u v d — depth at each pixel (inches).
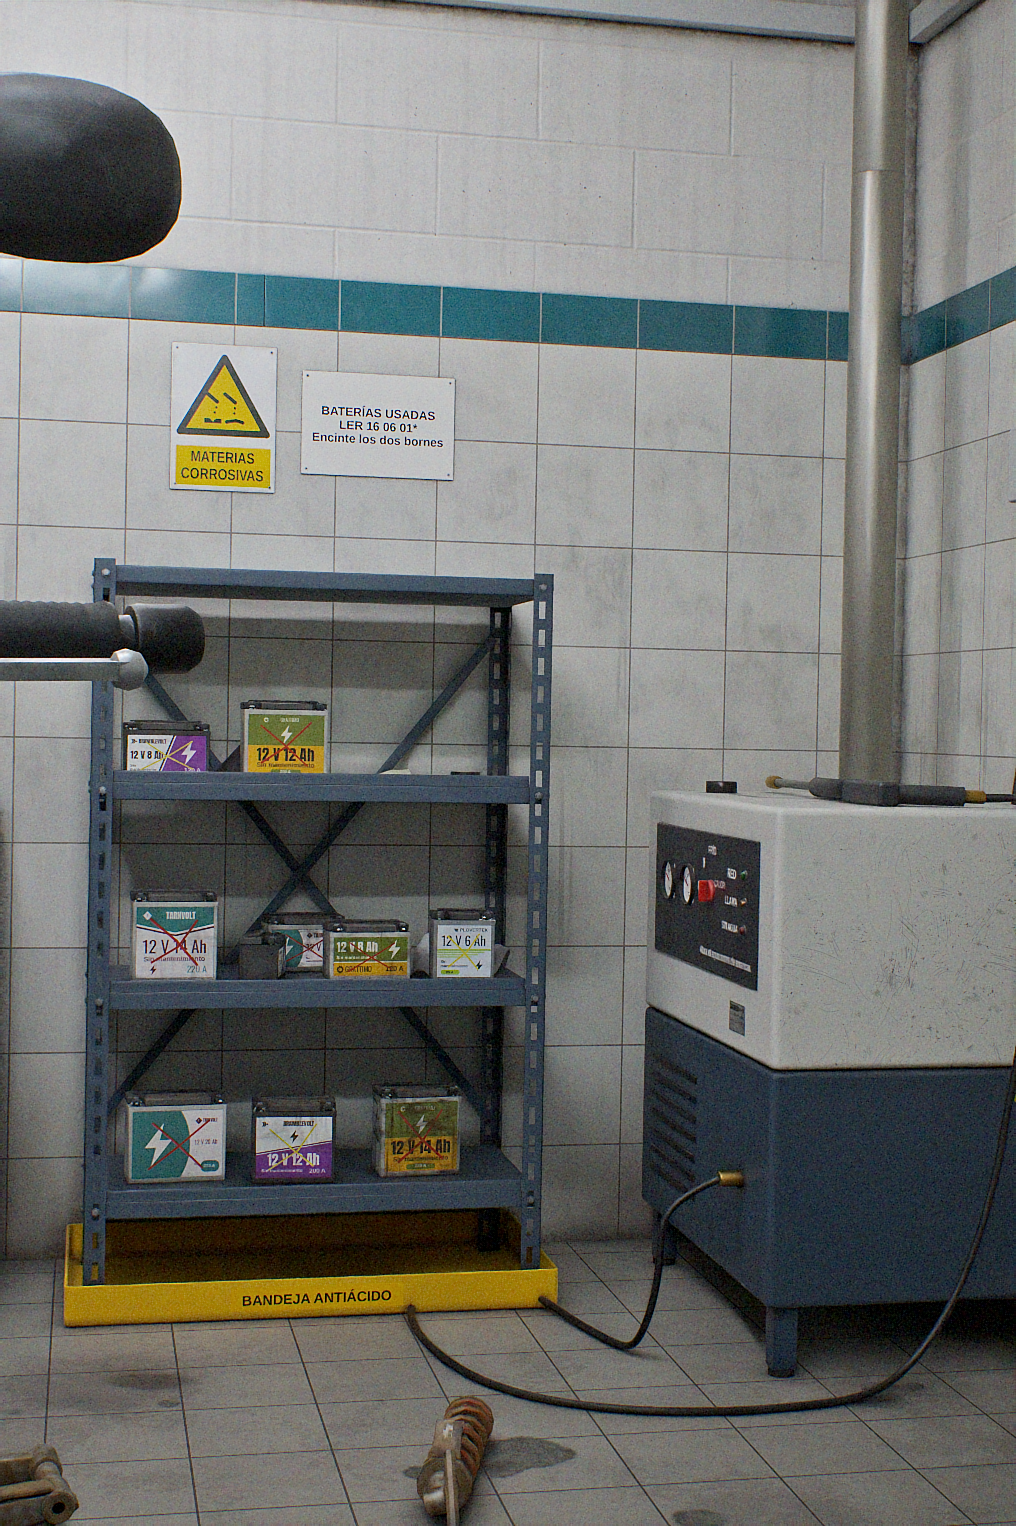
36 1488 97.88
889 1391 126.33
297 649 155.94
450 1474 93.77
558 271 159.89
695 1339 136.25
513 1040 160.05
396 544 157.35
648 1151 154.44
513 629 159.40
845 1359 132.57
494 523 158.91
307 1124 143.98
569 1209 161.27
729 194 162.65
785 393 163.62
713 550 162.64
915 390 164.51
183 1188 141.87
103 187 37.33
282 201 155.33
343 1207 140.63
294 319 155.31
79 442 152.26
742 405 162.90
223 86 154.24
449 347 157.90
